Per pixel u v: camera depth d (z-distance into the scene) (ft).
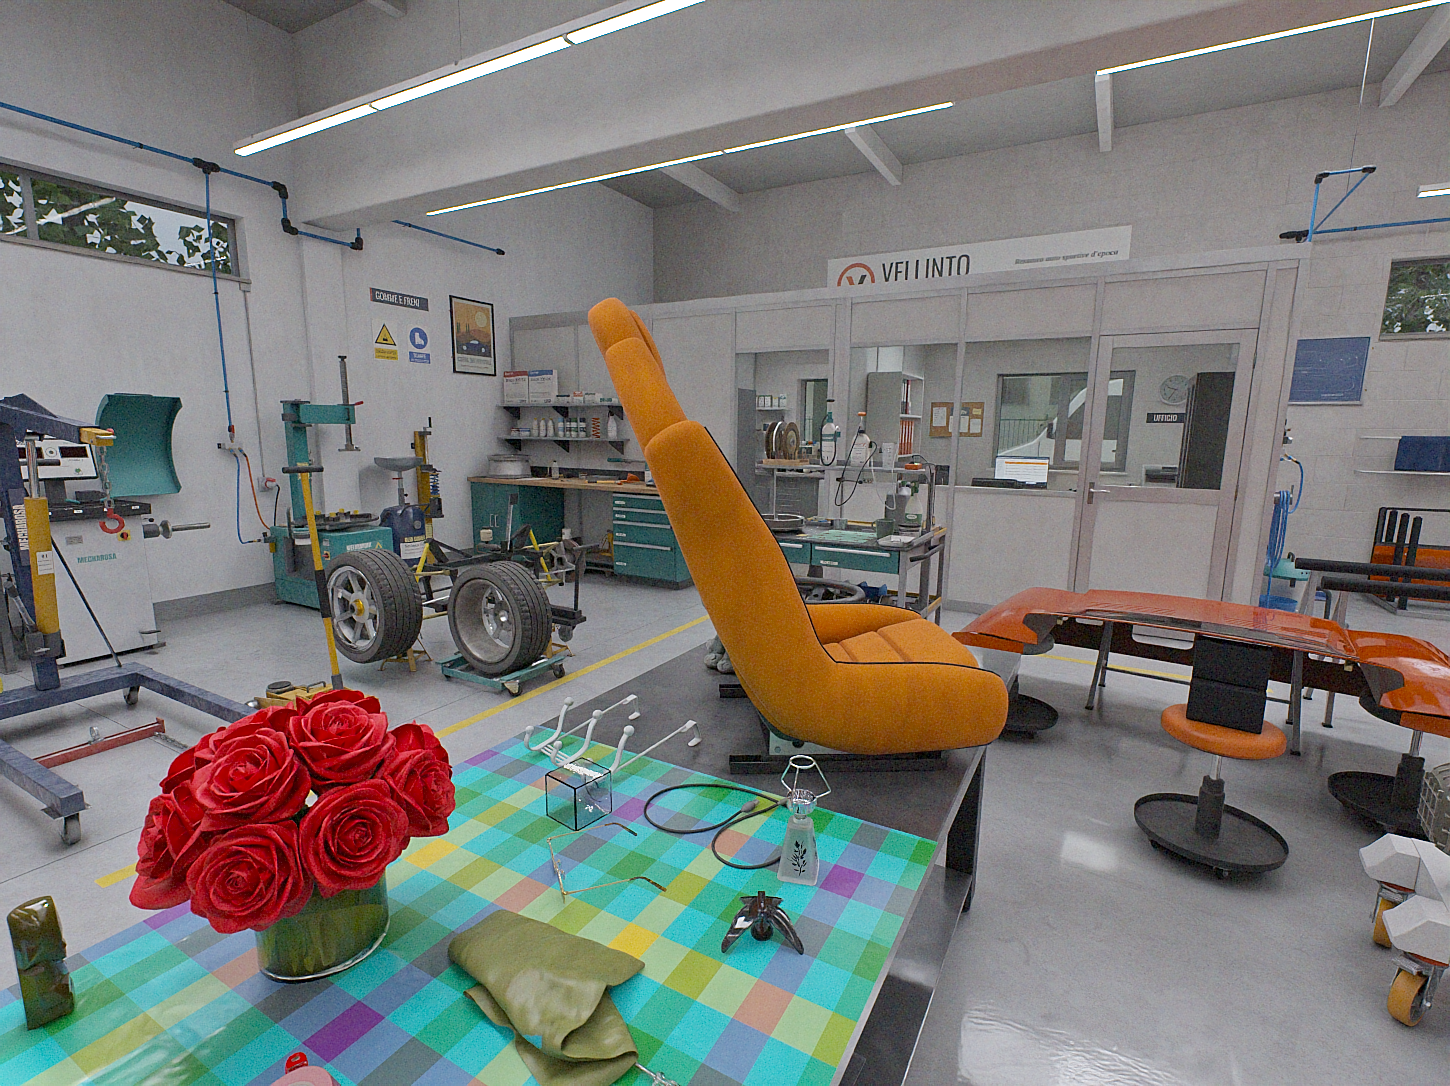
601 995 2.434
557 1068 2.298
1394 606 18.579
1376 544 19.290
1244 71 18.795
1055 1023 5.521
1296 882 7.310
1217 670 7.403
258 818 2.376
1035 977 5.986
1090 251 23.135
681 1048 2.390
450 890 3.189
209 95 16.190
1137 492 15.910
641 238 30.662
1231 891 7.152
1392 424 20.134
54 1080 2.245
